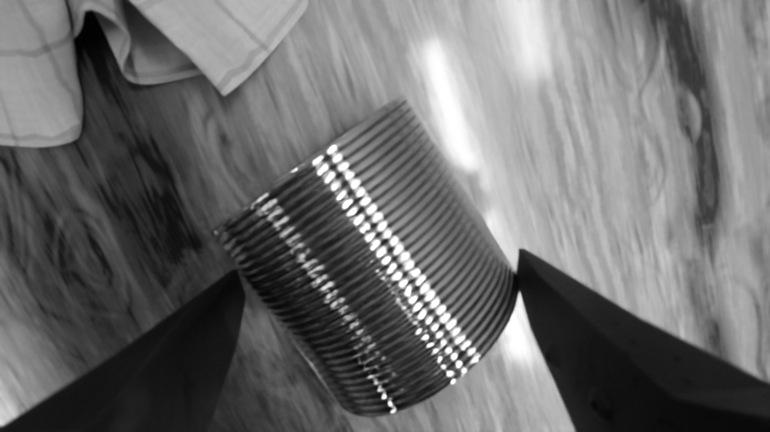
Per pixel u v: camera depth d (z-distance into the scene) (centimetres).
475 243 10.1
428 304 9.2
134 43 13.3
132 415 7.3
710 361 6.6
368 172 8.7
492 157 15.0
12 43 11.8
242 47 12.8
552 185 15.4
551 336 9.6
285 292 9.4
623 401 7.2
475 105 14.5
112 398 6.9
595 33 14.2
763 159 15.6
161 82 13.6
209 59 11.8
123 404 7.1
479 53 14.1
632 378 6.9
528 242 15.8
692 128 15.2
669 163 15.4
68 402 6.9
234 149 14.4
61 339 15.7
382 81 14.2
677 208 15.9
